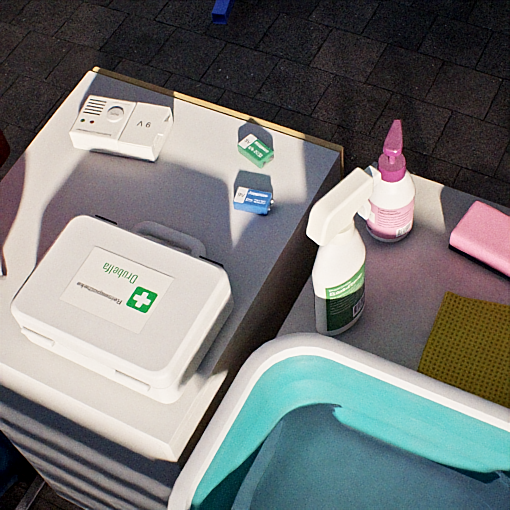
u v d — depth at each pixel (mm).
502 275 1110
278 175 1209
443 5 2497
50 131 1291
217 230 1170
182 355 1001
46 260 1078
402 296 1116
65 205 1215
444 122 2265
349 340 1090
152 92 1313
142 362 993
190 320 1016
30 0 2674
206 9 2571
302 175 1205
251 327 1140
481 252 1103
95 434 1155
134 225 1186
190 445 1088
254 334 1162
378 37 2448
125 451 1150
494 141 2219
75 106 1313
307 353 965
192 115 1281
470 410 905
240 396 933
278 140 1242
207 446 906
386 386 941
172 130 1269
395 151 1033
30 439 1417
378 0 2529
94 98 1271
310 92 2359
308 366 969
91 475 1411
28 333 1055
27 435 1401
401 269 1137
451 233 1119
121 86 1326
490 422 903
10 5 2670
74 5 2638
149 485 1254
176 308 1026
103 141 1233
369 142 2251
